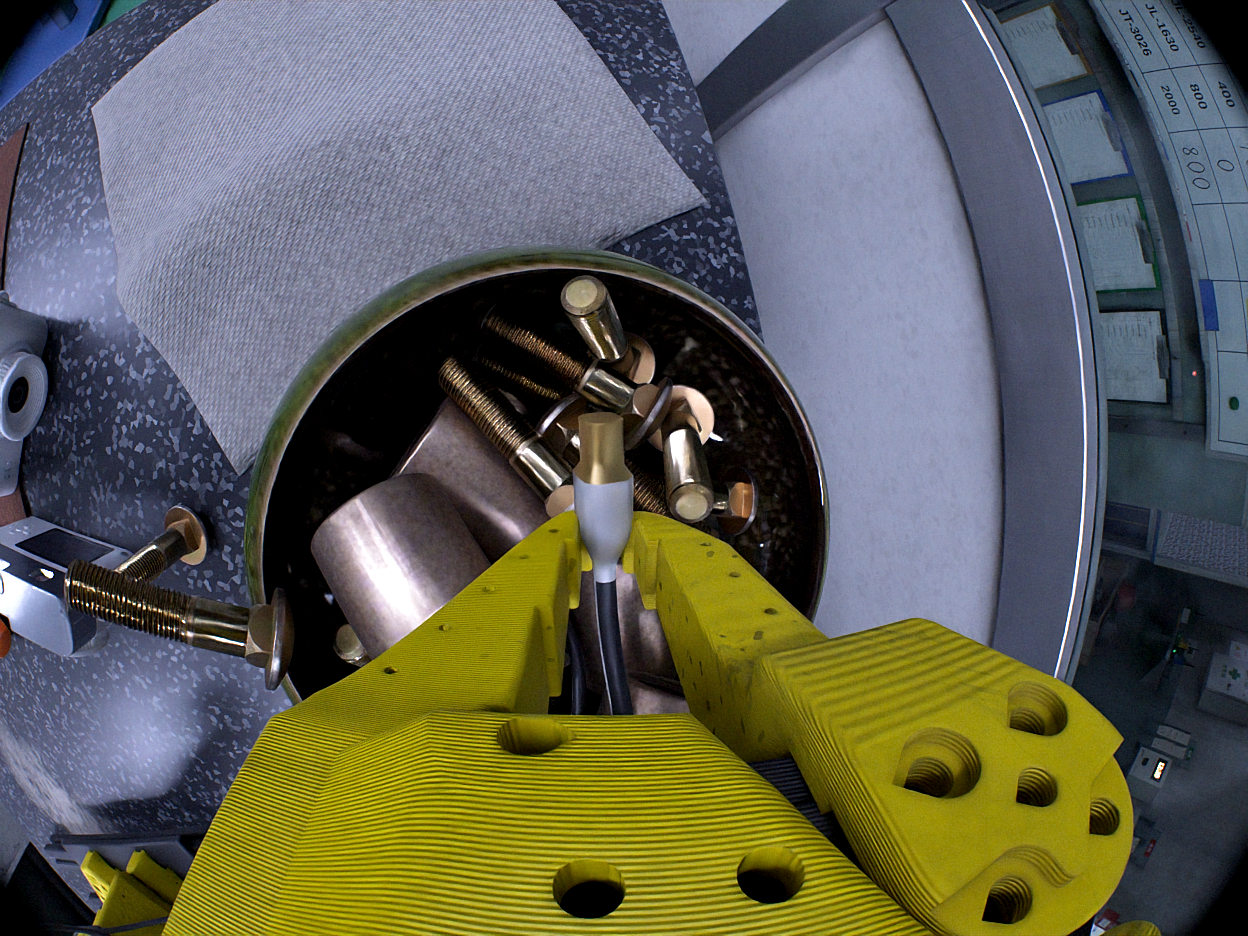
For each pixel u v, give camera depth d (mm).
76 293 99
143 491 125
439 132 142
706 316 124
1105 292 678
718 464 180
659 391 130
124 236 104
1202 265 381
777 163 291
